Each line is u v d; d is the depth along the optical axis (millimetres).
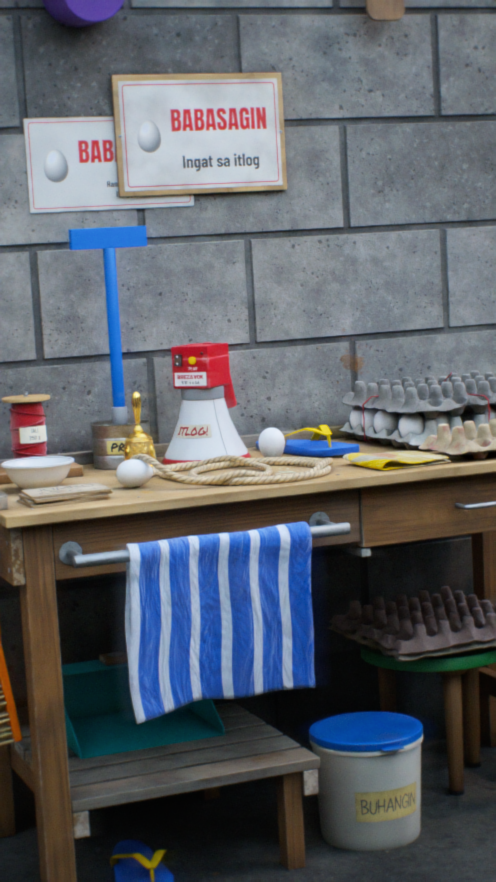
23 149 2867
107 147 2919
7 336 2886
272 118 3020
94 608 2988
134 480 2573
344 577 3166
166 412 3005
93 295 2936
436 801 2924
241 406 3058
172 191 2962
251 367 3058
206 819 2898
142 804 2996
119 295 2953
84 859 2739
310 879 2599
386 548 3197
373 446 2944
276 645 2492
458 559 3254
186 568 2425
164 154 2950
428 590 3235
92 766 2652
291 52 3033
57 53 2874
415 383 3018
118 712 2942
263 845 2757
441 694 3266
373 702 3212
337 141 3081
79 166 2904
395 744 2681
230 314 3033
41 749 2460
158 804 2991
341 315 3115
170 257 2982
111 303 2829
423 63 3133
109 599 2996
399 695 3232
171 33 2947
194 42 2964
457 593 3108
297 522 2583
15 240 2876
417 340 3179
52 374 2921
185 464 2760
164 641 2419
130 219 2949
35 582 2434
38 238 2890
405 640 2897
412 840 2734
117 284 2950
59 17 2850
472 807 2883
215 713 2810
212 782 2566
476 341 3226
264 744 2714
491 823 2800
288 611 2492
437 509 2667
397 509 2641
